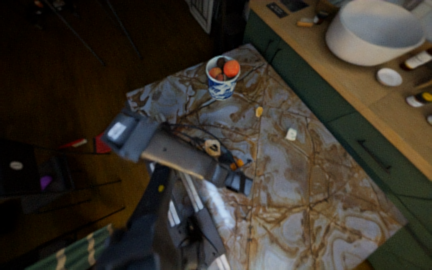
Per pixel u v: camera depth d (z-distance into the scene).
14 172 0.634
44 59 1.851
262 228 0.534
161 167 0.338
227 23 1.250
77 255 0.711
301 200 0.567
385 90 0.578
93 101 1.608
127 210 1.205
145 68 1.780
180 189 0.586
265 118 0.702
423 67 0.620
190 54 1.861
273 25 0.760
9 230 1.159
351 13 0.644
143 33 2.018
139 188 1.268
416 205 0.572
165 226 0.206
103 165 1.345
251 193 0.578
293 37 0.697
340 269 0.488
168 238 0.205
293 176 0.601
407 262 0.727
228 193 0.579
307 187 0.585
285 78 0.883
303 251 0.507
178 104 0.735
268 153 0.638
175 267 0.202
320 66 0.639
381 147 0.587
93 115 1.542
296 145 0.650
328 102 0.703
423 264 0.659
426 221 0.567
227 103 0.735
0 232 1.116
